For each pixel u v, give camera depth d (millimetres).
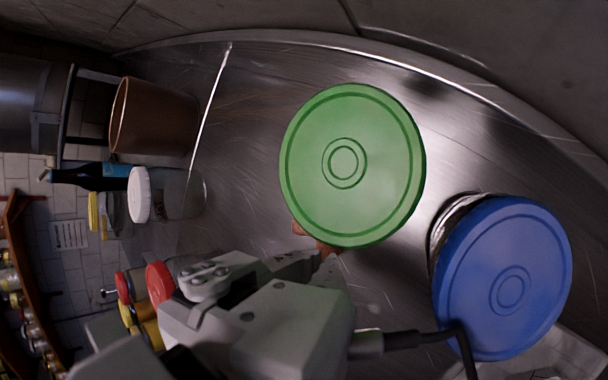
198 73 330
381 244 180
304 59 142
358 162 87
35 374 434
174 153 314
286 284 76
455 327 58
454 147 146
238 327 52
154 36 239
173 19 157
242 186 265
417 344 58
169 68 405
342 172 91
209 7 121
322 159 96
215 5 116
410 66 86
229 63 249
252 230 257
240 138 268
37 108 257
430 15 57
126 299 319
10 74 164
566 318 72
